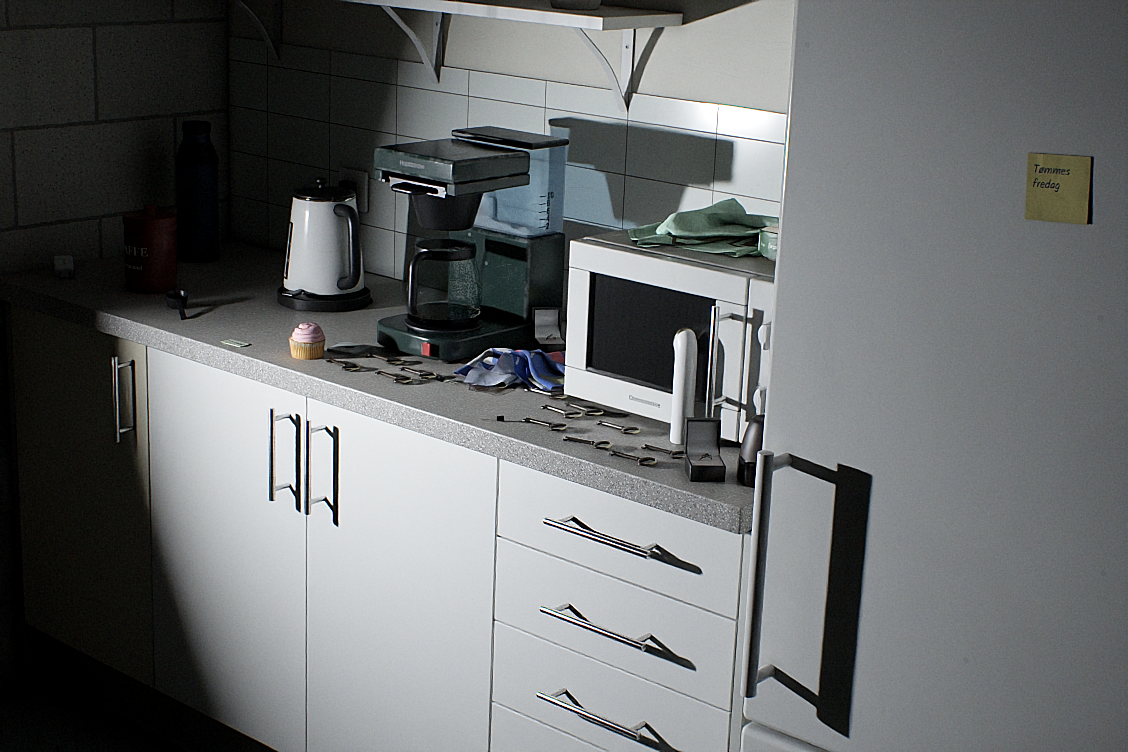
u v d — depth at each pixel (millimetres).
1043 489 2144
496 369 3067
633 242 2879
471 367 3113
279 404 3177
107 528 3600
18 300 3587
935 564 2261
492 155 3116
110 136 3819
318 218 3449
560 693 2831
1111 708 2138
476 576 2929
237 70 3987
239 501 3303
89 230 3828
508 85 3475
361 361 3148
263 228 4027
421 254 3134
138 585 3565
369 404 2962
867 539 2320
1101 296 2053
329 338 3289
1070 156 2045
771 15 3066
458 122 3578
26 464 3753
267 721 3368
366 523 3083
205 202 3816
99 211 3837
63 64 3697
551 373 3085
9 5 3576
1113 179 2018
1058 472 2127
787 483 2387
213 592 3406
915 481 2258
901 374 2243
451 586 2972
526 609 2867
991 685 2239
